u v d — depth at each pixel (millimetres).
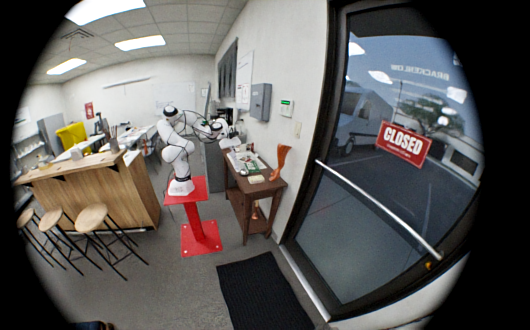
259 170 1219
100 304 450
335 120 671
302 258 1067
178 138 884
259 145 1551
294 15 611
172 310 682
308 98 762
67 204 745
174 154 819
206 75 3964
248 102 1647
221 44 2772
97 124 2129
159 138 3197
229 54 2122
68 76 1556
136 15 930
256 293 912
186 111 1001
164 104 3908
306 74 721
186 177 960
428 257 198
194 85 3985
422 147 270
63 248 648
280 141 1146
